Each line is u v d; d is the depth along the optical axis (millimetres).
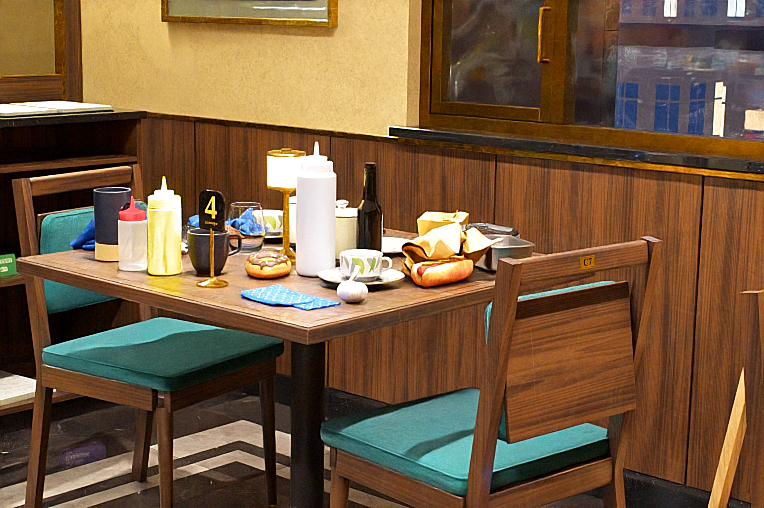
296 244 2821
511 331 2371
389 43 4021
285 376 4482
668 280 3470
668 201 3442
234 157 4520
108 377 3195
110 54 4922
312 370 3005
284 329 2413
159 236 2781
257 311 2492
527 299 2441
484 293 2738
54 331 4735
